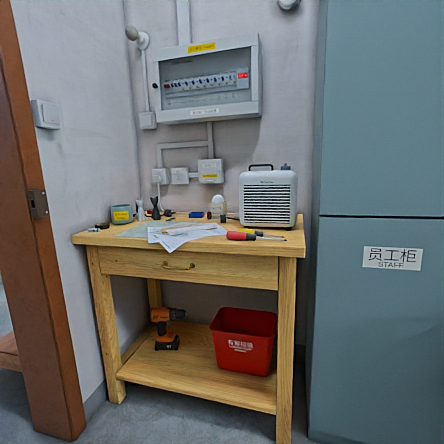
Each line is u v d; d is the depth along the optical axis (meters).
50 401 1.084
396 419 0.934
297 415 1.177
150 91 1.406
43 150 0.942
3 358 1.366
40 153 0.931
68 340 1.053
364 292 0.872
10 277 0.992
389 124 0.753
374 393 0.936
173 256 1.001
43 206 0.903
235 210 1.414
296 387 1.323
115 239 1.002
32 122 0.888
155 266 1.033
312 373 0.987
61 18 1.001
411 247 0.804
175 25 1.298
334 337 0.933
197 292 1.589
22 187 0.879
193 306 1.619
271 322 1.299
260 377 1.180
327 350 0.951
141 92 1.421
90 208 1.168
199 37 1.278
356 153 0.792
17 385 1.406
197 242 0.908
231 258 0.936
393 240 0.814
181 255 0.990
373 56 0.730
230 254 0.933
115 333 1.223
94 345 1.209
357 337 0.910
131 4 1.337
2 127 0.848
